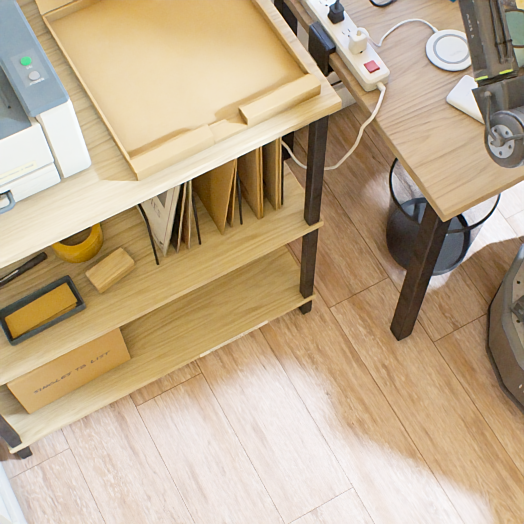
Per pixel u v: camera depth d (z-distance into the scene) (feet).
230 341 7.321
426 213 5.859
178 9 5.336
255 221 6.357
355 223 8.094
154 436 7.290
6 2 4.580
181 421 7.341
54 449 7.249
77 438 7.286
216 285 7.485
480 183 5.452
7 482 7.047
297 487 7.113
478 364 7.532
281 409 7.379
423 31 5.937
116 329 6.646
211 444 7.260
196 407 7.389
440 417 7.344
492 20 4.763
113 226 6.345
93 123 5.018
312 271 7.035
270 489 7.107
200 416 7.357
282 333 7.657
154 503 7.067
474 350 7.584
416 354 7.572
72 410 7.044
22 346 5.973
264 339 7.634
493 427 7.307
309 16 5.994
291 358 7.563
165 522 7.005
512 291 6.911
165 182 4.857
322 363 7.543
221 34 5.257
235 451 7.236
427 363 7.538
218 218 6.239
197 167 4.895
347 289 7.824
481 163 5.511
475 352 7.577
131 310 6.077
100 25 5.289
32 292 6.136
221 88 5.097
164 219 5.998
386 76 5.678
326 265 7.921
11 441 6.795
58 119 4.423
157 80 5.122
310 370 7.518
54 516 7.028
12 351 5.959
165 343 7.273
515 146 4.728
